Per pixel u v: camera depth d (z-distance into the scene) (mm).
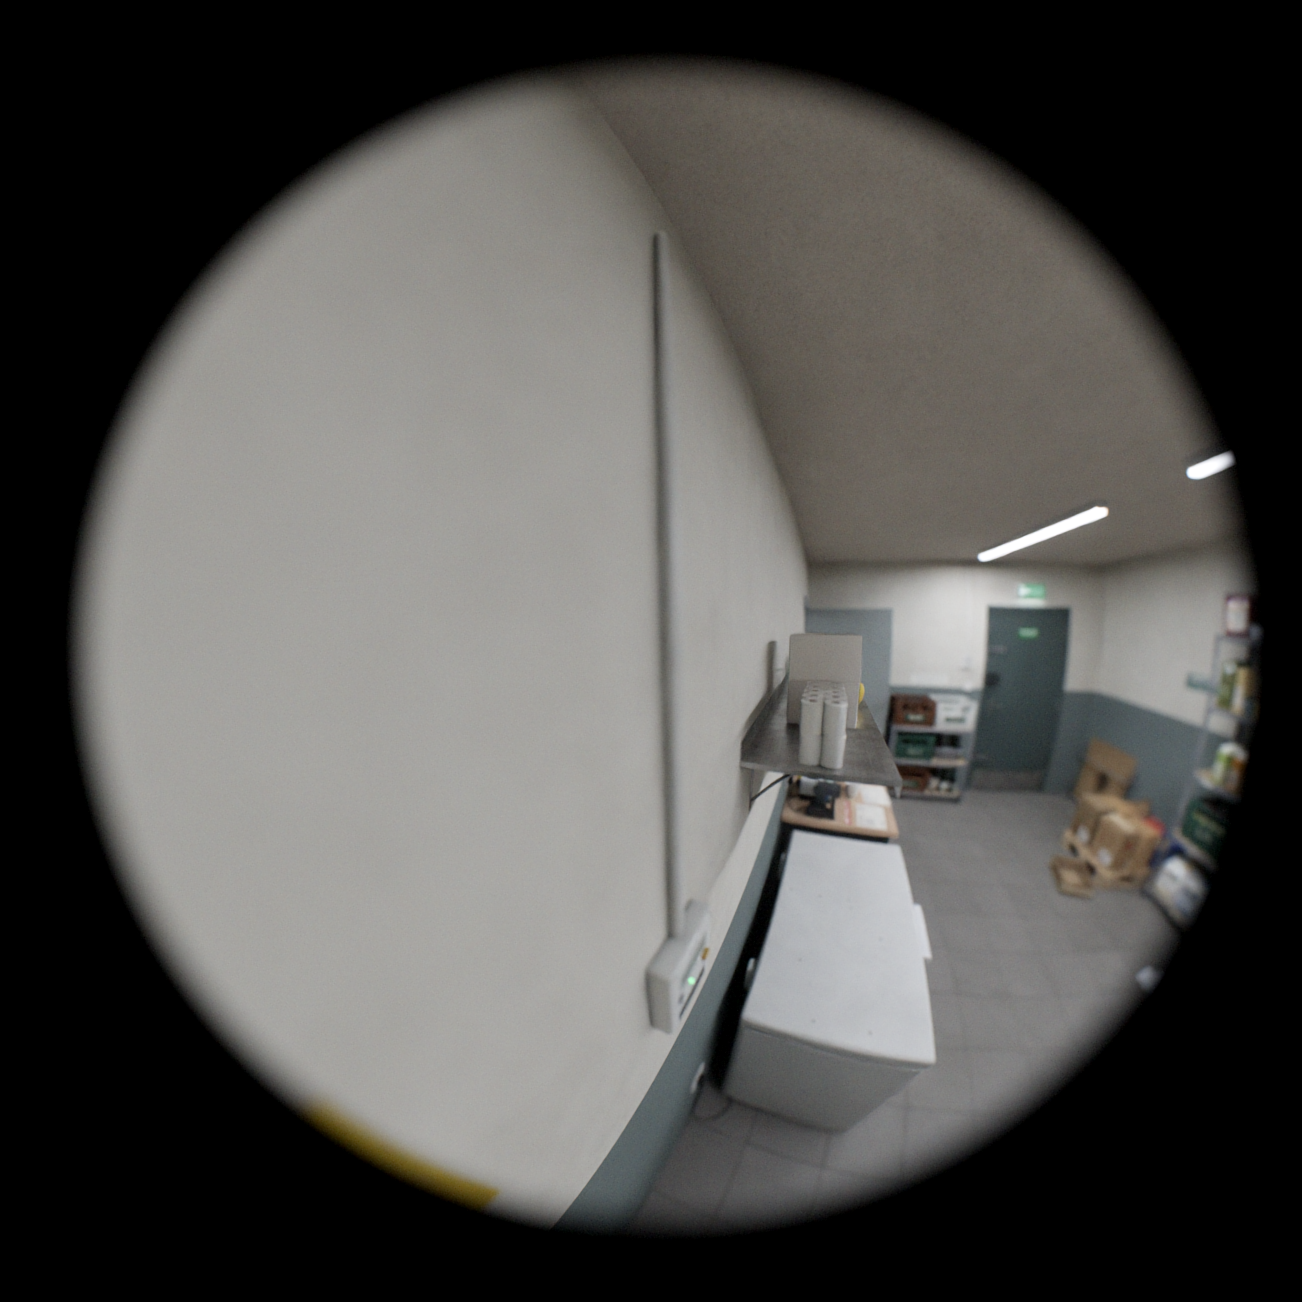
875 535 1952
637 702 230
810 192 186
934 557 2466
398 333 69
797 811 1461
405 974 72
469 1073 77
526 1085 101
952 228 167
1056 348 269
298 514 58
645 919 244
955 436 695
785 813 1457
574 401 157
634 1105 216
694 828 346
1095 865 966
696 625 329
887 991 526
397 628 90
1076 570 1802
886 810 1342
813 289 353
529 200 91
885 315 370
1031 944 823
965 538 1742
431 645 101
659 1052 282
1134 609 1284
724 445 425
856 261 279
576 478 165
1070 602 1871
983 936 1019
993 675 2329
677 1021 251
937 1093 397
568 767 167
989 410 534
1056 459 616
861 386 589
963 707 2505
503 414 118
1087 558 1598
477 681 119
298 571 61
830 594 3160
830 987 588
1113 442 408
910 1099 420
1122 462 458
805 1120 447
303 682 63
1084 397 337
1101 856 951
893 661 2887
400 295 64
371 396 69
